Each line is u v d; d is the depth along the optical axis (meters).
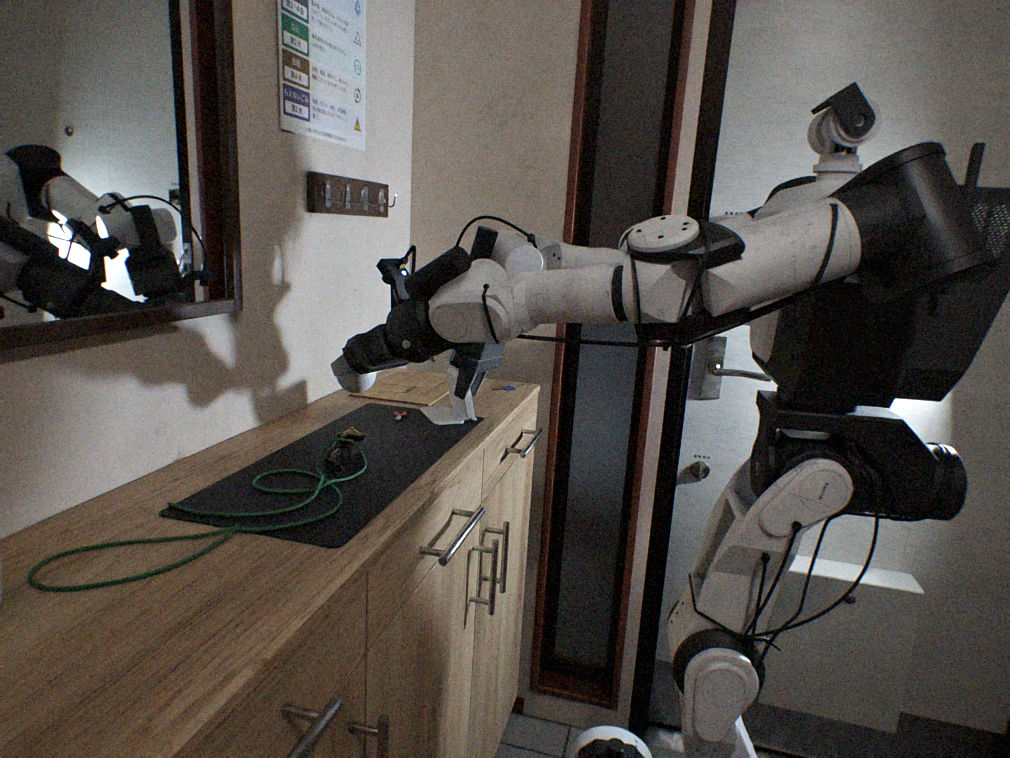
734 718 1.054
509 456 1.314
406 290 0.882
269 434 1.073
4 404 0.691
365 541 0.739
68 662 0.521
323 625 0.631
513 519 1.419
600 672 1.828
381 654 0.781
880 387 0.916
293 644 0.575
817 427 0.974
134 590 0.621
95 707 0.477
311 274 1.224
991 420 1.461
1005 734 1.583
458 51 1.518
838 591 1.531
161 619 0.580
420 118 1.571
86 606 0.593
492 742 1.470
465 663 1.163
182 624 0.575
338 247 1.307
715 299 0.725
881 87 1.388
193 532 0.737
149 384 0.876
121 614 0.584
